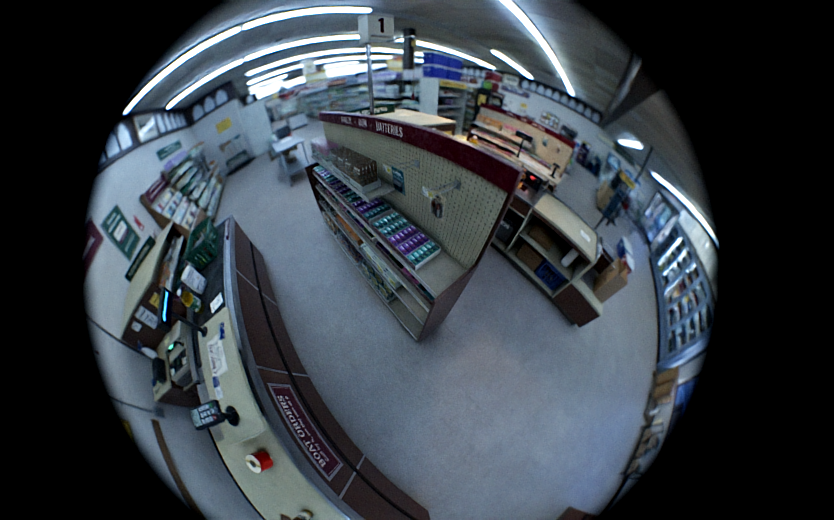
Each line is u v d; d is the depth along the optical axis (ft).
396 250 3.492
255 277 4.794
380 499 1.665
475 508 1.809
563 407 3.405
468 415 3.914
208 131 9.170
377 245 4.245
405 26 6.451
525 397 3.964
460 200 2.519
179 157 4.731
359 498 1.411
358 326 5.529
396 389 4.465
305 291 6.196
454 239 3.127
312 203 9.203
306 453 1.711
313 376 4.565
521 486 1.979
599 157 15.122
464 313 5.728
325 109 24.818
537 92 17.176
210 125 8.872
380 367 4.828
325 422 3.106
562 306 5.147
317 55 12.016
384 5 2.936
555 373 4.205
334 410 4.030
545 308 5.633
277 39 3.897
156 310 1.660
